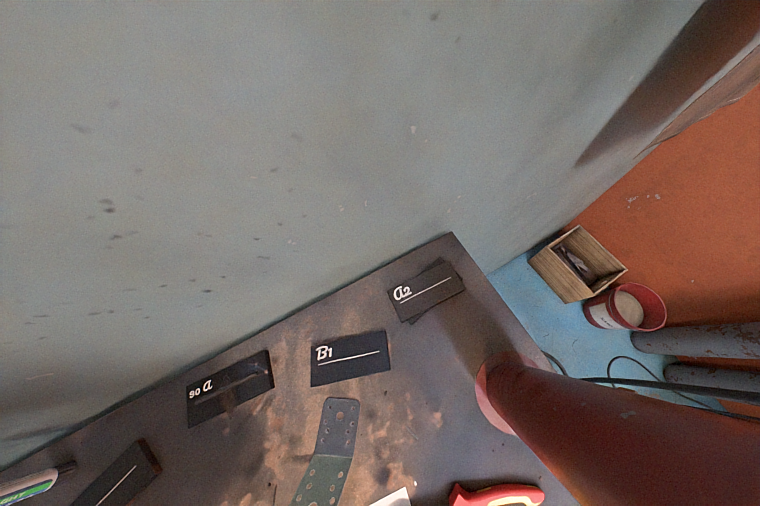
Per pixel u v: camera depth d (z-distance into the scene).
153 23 0.078
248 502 0.228
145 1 0.073
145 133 0.099
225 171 0.130
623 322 0.910
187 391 0.263
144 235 0.135
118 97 0.087
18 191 0.093
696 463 0.062
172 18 0.079
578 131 0.333
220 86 0.100
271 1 0.088
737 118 0.567
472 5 0.126
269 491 0.232
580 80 0.234
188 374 0.277
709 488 0.056
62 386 0.204
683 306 0.911
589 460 0.092
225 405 0.256
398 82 0.140
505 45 0.157
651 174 0.785
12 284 0.118
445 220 0.350
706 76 0.421
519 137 0.264
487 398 0.261
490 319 0.299
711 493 0.055
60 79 0.077
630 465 0.076
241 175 0.137
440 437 0.249
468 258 0.335
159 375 0.282
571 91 0.242
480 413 0.257
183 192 0.127
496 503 0.213
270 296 0.267
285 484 0.234
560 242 1.254
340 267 0.299
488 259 0.843
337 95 0.128
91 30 0.072
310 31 0.101
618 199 0.926
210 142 0.115
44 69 0.073
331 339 0.292
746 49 0.411
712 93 0.269
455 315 0.302
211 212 0.146
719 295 0.786
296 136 0.135
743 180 0.610
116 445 0.248
